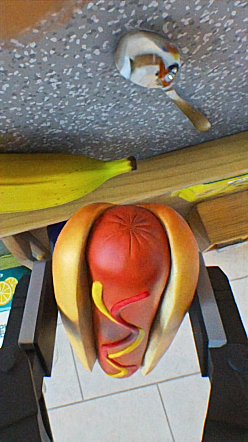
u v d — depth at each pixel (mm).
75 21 163
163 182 308
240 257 548
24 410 104
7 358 116
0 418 104
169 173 310
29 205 250
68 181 247
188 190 359
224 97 255
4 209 245
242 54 215
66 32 168
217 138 316
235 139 313
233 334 116
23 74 187
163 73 200
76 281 104
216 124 292
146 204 109
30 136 243
